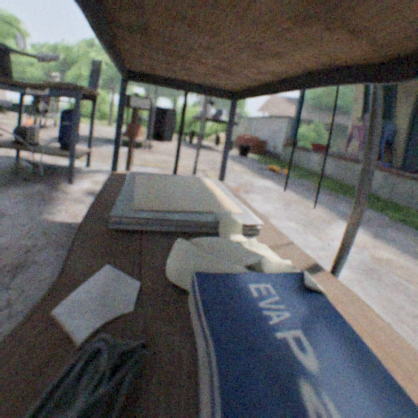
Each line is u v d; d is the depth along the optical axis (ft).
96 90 6.769
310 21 1.139
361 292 2.617
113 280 1.250
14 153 6.636
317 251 3.959
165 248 1.756
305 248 4.044
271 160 16.788
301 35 1.373
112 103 25.268
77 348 0.815
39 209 3.552
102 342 0.708
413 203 7.701
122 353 0.742
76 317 0.885
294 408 0.608
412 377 1.047
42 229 2.954
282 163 16.228
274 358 0.661
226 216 2.229
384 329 1.163
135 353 0.747
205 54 2.149
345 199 8.260
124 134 13.888
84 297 0.991
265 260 1.594
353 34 1.079
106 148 11.114
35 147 5.747
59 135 6.030
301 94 17.133
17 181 4.409
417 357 1.129
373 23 0.919
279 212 5.816
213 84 3.656
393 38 1.019
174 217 2.047
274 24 1.303
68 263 1.258
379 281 2.920
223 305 0.943
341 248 1.936
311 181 10.976
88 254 1.462
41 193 4.280
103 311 0.937
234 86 3.545
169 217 2.031
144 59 2.699
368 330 1.116
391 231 4.994
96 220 1.993
